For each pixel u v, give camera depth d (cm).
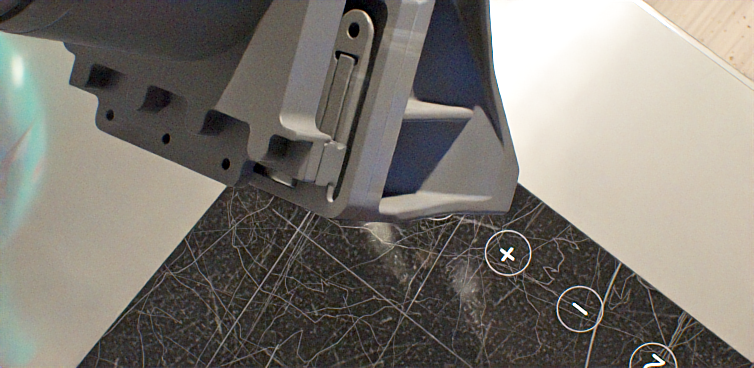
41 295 69.9
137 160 70.7
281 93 37.1
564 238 68.7
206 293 69.1
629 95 70.1
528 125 70.1
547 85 70.3
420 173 42.3
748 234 68.8
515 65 70.5
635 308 68.1
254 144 37.5
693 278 68.7
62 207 70.5
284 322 68.7
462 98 42.7
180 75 39.2
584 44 70.5
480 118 43.5
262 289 69.0
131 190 70.5
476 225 69.0
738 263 68.7
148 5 35.6
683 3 158.8
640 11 70.6
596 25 70.6
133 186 70.5
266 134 37.3
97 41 36.5
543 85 70.3
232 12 37.1
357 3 38.5
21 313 69.8
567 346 68.0
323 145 37.4
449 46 41.8
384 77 37.7
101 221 70.3
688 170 69.4
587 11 70.7
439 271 68.7
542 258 68.6
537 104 70.2
